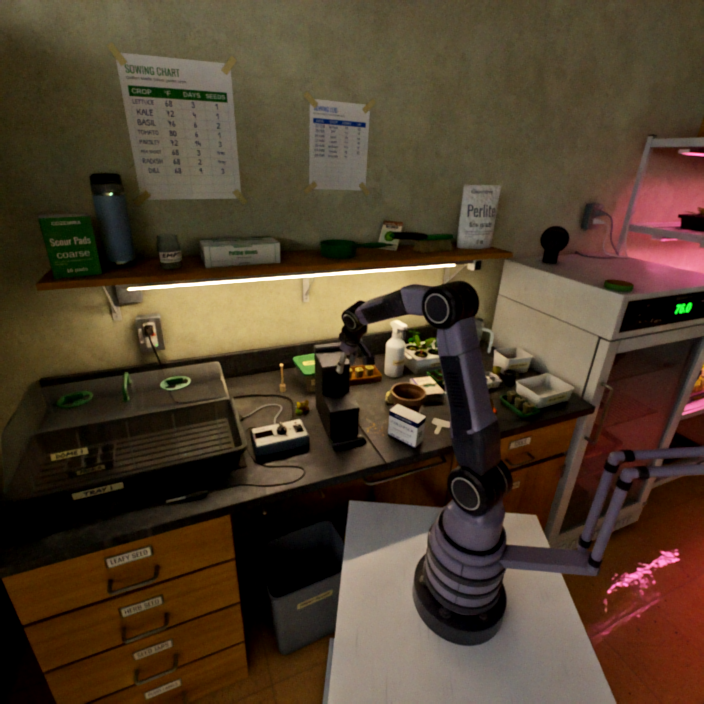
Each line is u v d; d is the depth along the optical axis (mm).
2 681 1408
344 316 974
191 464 1045
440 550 844
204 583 1108
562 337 1593
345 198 1496
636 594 1768
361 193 1512
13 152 1094
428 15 1368
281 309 1563
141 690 1167
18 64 1034
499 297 1882
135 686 1153
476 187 1578
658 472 704
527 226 1879
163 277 1136
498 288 1953
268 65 1245
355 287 1651
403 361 1596
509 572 1011
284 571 1617
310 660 1495
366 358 999
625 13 1657
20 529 914
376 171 1503
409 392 1374
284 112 1311
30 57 1038
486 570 808
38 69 1052
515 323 1811
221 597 1152
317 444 1217
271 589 1617
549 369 1671
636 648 1569
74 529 918
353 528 1115
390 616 904
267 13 1195
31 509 942
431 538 878
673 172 2122
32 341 1279
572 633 884
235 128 1274
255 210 1390
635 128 1908
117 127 1160
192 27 1140
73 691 1072
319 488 1088
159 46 1128
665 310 1471
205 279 1191
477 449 750
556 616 916
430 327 1852
